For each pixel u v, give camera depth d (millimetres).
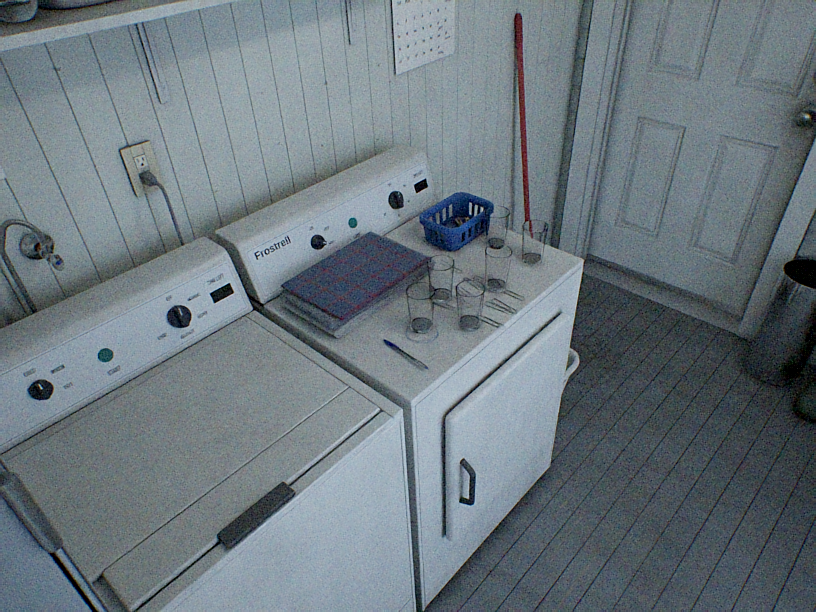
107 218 1395
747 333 2680
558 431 2333
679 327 2779
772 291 2517
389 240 1621
